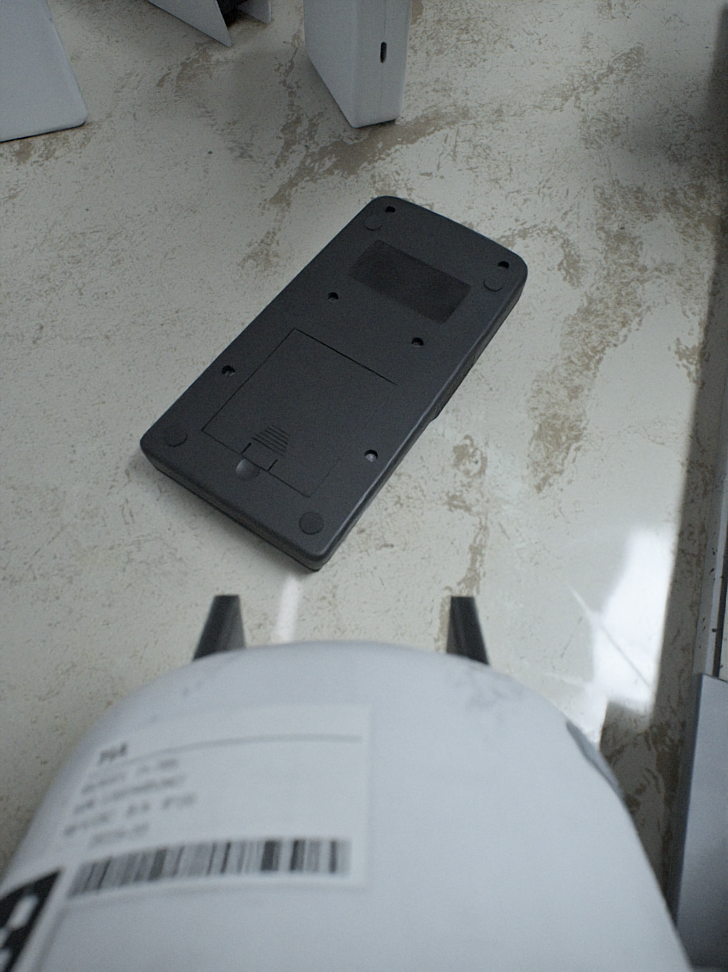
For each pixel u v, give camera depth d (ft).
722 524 0.760
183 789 0.189
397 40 0.990
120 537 0.769
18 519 0.775
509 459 0.833
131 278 0.950
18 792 0.645
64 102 1.048
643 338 0.929
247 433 0.754
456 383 0.819
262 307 0.933
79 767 0.224
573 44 1.250
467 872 0.167
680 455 0.843
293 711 0.210
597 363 0.906
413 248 0.895
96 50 1.195
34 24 0.940
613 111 1.161
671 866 0.541
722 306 0.961
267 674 0.230
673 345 0.925
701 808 0.549
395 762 0.194
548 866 0.177
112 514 0.782
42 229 0.989
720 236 1.027
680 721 0.694
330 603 0.741
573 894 0.173
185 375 0.876
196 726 0.211
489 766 0.201
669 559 0.778
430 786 0.189
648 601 0.753
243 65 1.189
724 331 0.939
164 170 1.056
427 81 1.184
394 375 0.797
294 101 1.146
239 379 0.788
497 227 1.021
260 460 0.738
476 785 0.193
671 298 0.965
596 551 0.779
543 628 0.735
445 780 0.192
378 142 1.103
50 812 0.213
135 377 0.872
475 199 1.048
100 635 0.716
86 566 0.751
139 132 1.096
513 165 1.088
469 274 0.876
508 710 0.229
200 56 1.197
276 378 0.790
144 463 0.814
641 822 0.650
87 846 0.184
